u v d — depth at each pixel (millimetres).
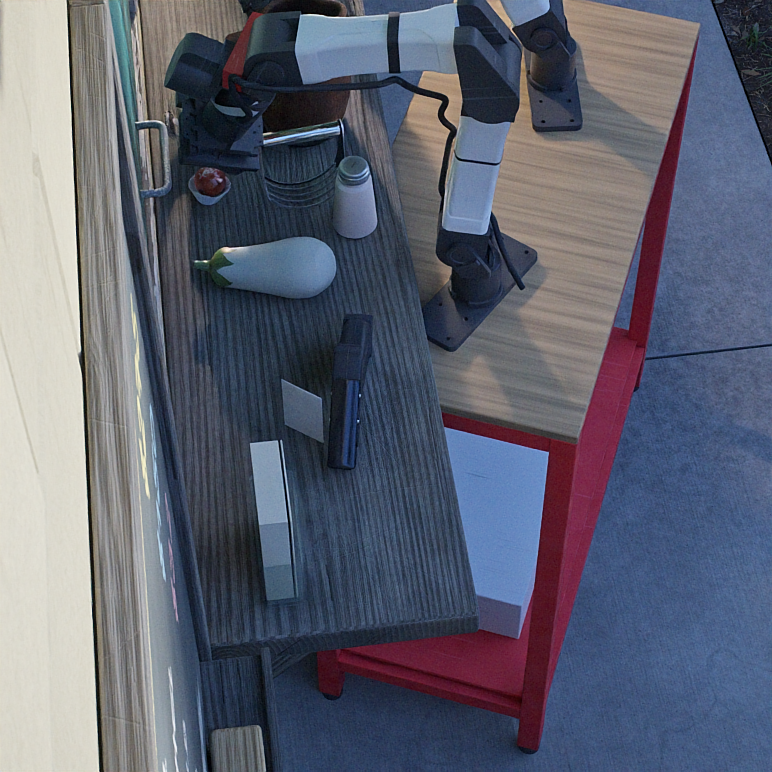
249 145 2220
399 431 2176
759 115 3808
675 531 3184
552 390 2295
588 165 2533
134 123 2331
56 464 840
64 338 946
